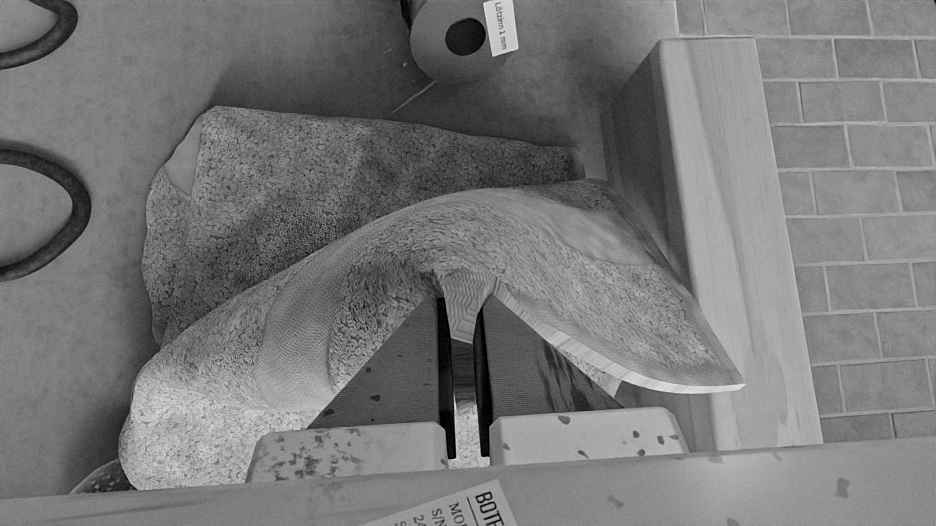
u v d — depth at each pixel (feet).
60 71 0.844
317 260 0.513
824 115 4.182
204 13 0.881
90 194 0.823
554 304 0.417
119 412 0.784
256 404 0.552
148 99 0.852
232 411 0.704
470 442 0.782
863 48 4.304
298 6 0.898
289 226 0.755
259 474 0.227
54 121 0.833
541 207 0.649
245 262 0.739
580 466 0.171
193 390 0.595
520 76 0.920
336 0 0.907
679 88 0.691
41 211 0.812
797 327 0.662
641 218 0.786
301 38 0.891
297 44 0.889
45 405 0.775
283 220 0.753
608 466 0.170
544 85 0.922
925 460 0.169
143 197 0.830
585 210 0.712
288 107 0.873
